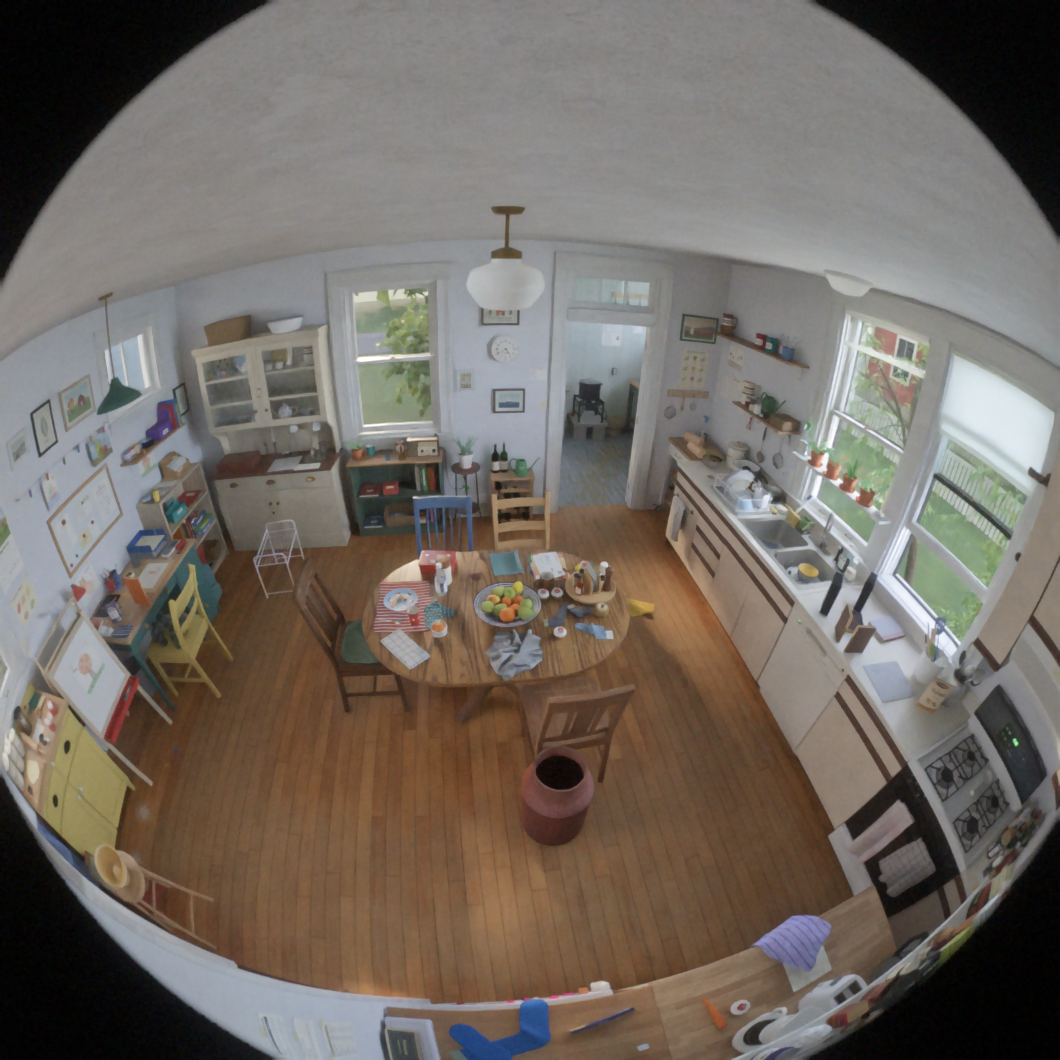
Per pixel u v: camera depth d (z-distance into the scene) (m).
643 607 3.736
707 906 1.729
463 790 2.356
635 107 0.374
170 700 2.527
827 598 2.300
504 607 2.520
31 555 1.512
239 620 3.338
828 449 2.872
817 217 0.769
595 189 0.974
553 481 4.802
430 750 2.570
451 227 2.183
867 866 1.528
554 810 1.836
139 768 1.973
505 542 3.356
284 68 0.186
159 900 1.188
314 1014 0.410
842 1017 0.267
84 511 2.139
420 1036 0.641
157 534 2.925
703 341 4.189
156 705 2.267
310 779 2.280
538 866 1.982
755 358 3.716
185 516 3.290
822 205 0.642
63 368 1.715
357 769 2.394
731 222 1.198
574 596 2.659
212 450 3.984
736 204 0.883
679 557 4.377
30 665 1.312
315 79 0.234
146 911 0.942
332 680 2.953
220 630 3.211
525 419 4.414
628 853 2.044
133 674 2.487
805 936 0.894
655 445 4.767
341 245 2.828
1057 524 0.948
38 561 1.588
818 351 2.880
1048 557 1.006
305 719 2.644
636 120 0.422
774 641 2.735
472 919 1.699
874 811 1.617
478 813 2.238
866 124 0.222
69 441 1.924
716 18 0.135
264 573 3.889
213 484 4.177
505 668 2.204
